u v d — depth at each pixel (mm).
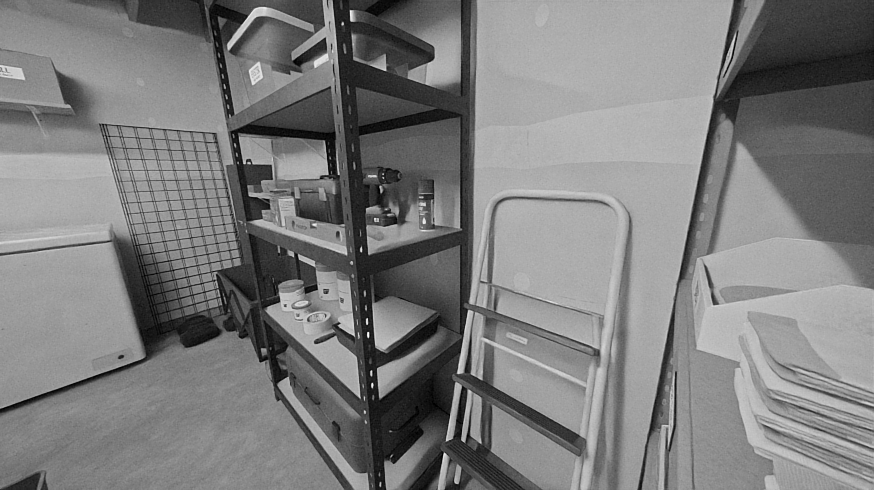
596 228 727
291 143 1885
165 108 2036
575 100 707
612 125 664
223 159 2331
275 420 1298
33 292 1371
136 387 1521
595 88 674
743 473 211
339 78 544
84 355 1522
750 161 530
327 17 534
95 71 1780
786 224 515
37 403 1427
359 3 1054
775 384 210
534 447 988
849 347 230
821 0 278
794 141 492
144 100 1953
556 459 936
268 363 1475
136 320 1686
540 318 881
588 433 678
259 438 1210
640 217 660
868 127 442
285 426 1266
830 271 435
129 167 1943
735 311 326
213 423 1289
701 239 565
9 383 1357
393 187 1250
